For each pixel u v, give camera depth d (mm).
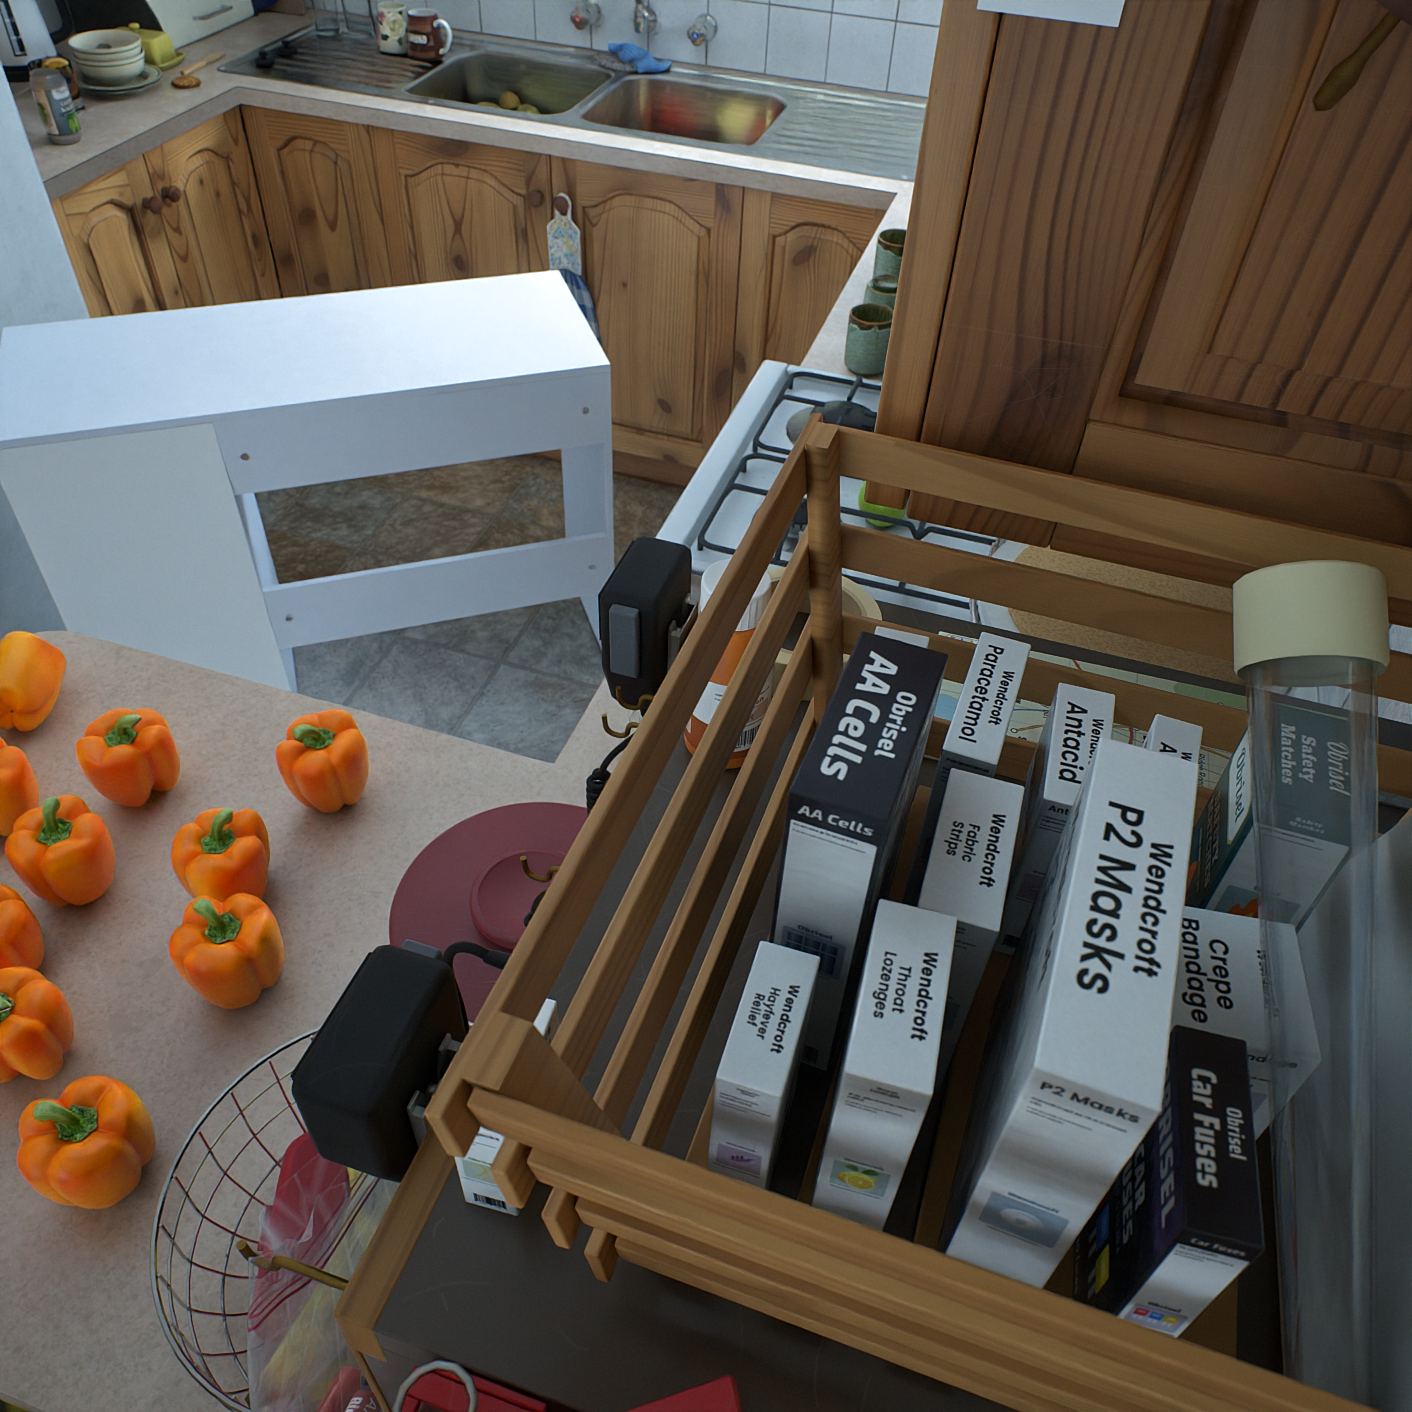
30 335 2090
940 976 335
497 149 2621
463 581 2322
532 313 2226
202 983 953
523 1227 403
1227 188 392
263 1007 1011
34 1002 912
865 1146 338
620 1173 262
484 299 2260
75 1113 853
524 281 2322
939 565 484
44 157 2347
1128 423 449
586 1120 309
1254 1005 373
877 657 380
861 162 2523
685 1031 408
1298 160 371
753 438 1629
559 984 472
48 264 2245
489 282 2313
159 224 2601
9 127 2092
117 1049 978
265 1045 985
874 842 338
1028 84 381
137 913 1074
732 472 1599
